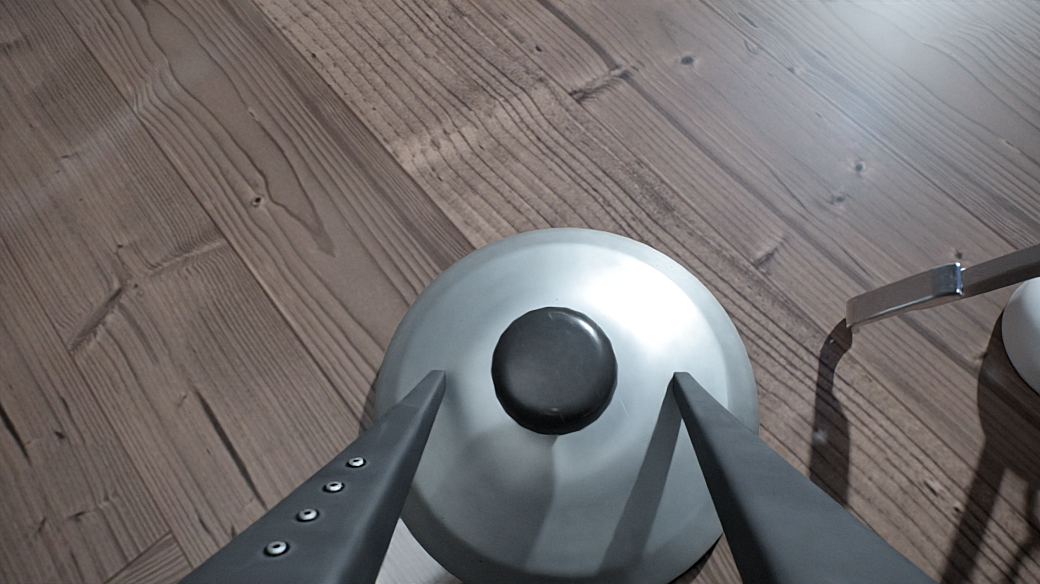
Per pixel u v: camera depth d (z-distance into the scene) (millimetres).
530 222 223
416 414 152
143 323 223
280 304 221
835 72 232
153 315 223
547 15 251
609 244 204
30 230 239
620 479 172
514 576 174
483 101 241
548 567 172
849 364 197
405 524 187
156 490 203
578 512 171
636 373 179
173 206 237
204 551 196
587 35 246
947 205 211
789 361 199
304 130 243
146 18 269
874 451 189
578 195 224
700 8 246
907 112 224
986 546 178
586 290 191
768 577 98
